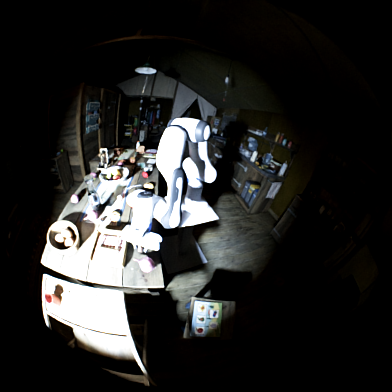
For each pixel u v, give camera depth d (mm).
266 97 1824
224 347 455
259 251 1566
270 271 1279
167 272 1111
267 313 767
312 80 621
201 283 1088
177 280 1069
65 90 748
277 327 568
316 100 855
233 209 2319
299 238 1309
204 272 1213
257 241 1730
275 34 329
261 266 1347
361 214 526
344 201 881
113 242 523
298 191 1800
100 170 1069
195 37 963
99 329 144
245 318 748
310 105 1050
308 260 1073
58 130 1119
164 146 443
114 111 2685
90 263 393
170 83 3819
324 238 928
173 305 826
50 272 435
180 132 441
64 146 1359
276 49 560
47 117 778
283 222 1633
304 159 1653
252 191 2291
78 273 313
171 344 454
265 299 933
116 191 900
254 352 337
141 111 4234
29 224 562
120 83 3134
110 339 163
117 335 163
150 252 575
